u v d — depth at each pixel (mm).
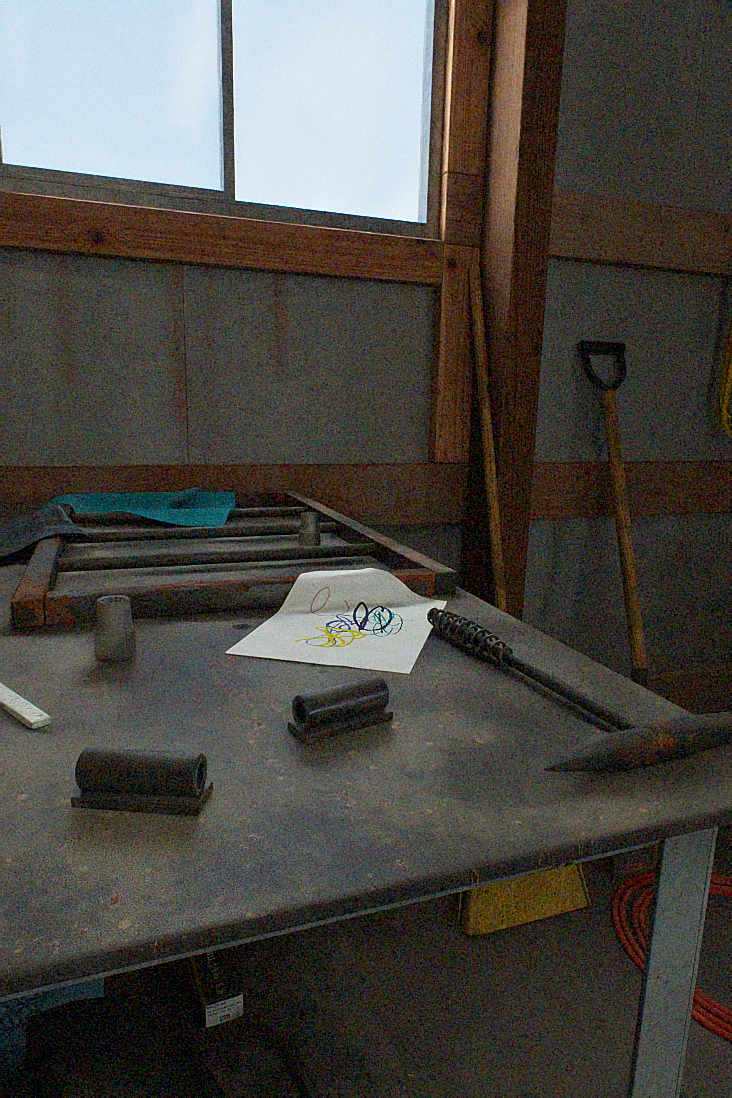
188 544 972
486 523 1572
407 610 683
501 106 1426
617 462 1683
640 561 1928
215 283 1405
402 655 561
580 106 1593
